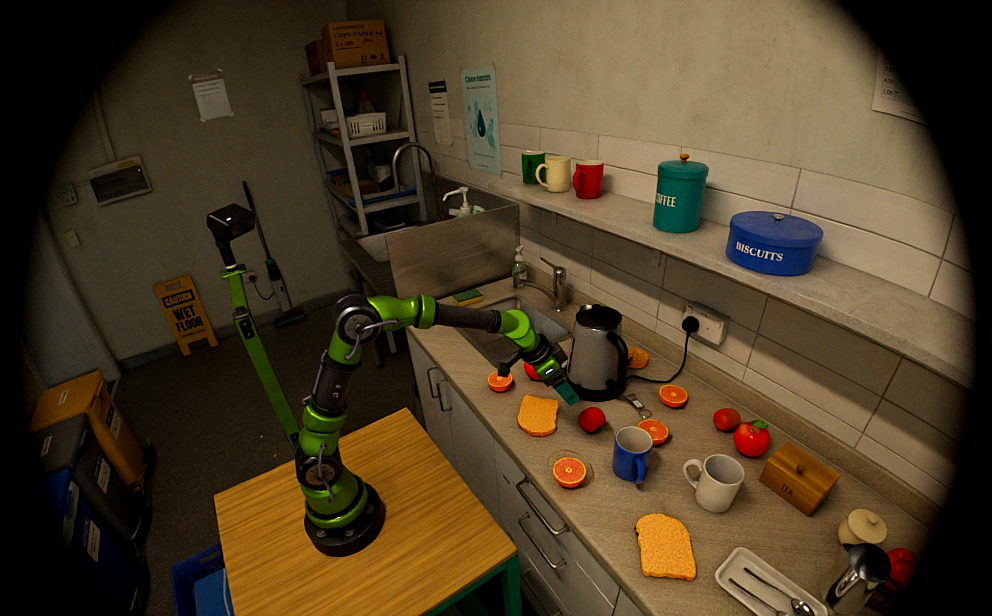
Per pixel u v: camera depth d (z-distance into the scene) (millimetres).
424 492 989
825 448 898
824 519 780
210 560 1609
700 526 805
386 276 1927
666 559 738
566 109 1304
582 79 1200
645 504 861
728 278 1017
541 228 1646
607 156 1228
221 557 1635
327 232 3444
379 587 800
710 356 1143
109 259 2685
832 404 874
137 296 2890
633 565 753
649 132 1070
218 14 2390
